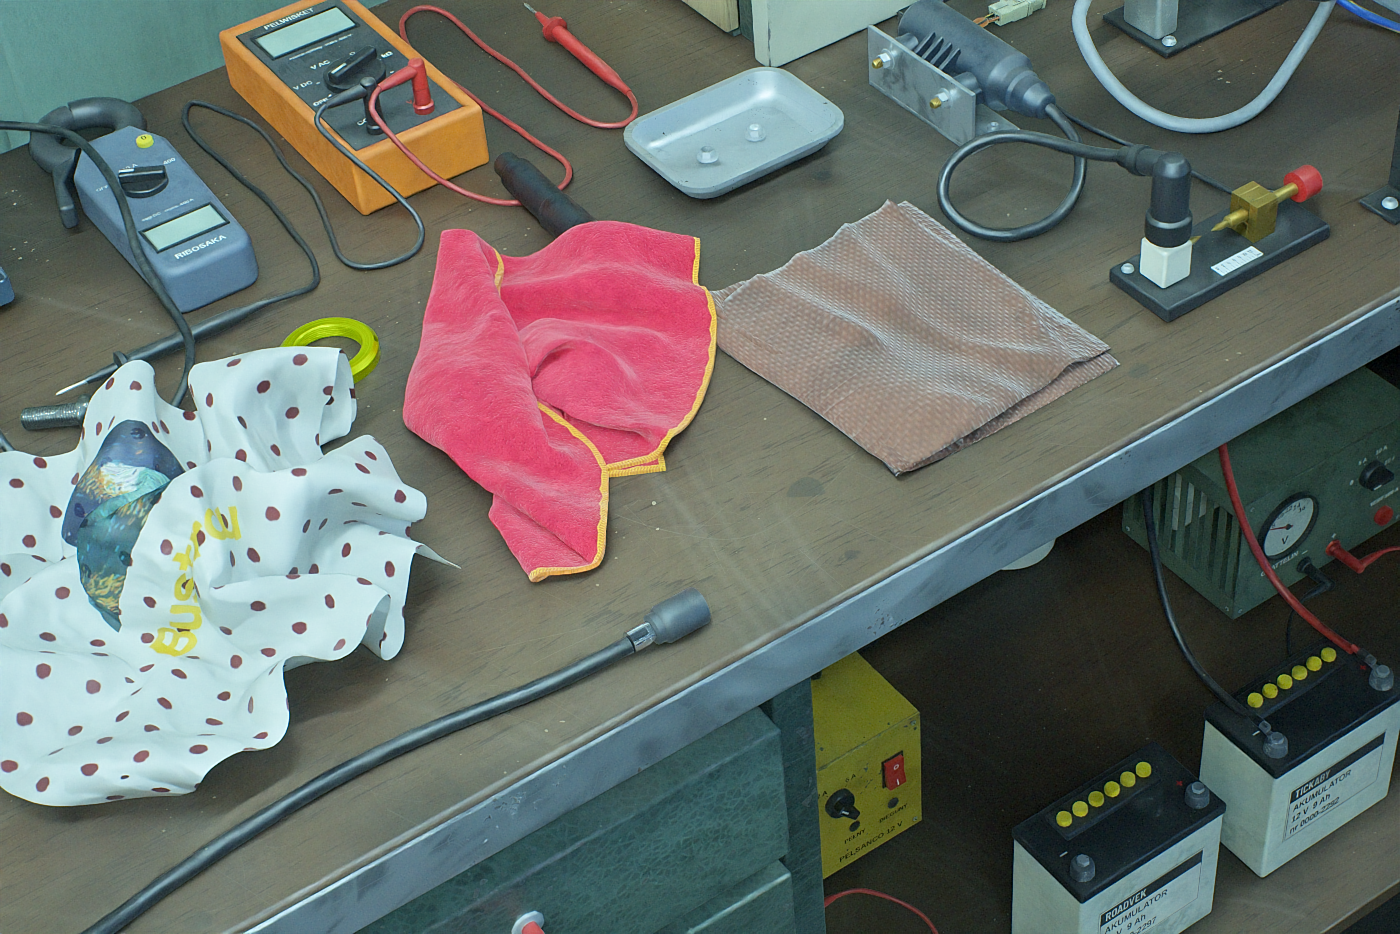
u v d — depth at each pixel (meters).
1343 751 1.751
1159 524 2.070
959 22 1.404
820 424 1.218
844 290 1.287
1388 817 1.826
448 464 1.216
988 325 1.254
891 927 1.783
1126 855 1.658
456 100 1.399
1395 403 1.971
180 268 1.308
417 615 1.136
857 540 1.152
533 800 1.069
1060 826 1.674
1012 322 1.255
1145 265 1.267
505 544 1.168
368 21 1.471
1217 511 2.077
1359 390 1.987
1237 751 1.739
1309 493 1.936
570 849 1.120
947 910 1.791
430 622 1.132
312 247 1.366
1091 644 1.983
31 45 1.444
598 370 1.229
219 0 1.503
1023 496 1.168
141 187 1.359
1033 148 1.386
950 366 1.228
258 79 1.441
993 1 1.510
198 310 1.329
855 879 1.819
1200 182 1.349
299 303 1.327
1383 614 1.984
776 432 1.216
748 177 1.371
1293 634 1.975
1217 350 1.238
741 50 1.489
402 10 1.556
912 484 1.179
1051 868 1.656
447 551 1.168
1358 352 1.271
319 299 1.329
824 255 1.313
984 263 1.290
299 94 1.415
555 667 1.104
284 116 1.428
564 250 1.311
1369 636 1.967
